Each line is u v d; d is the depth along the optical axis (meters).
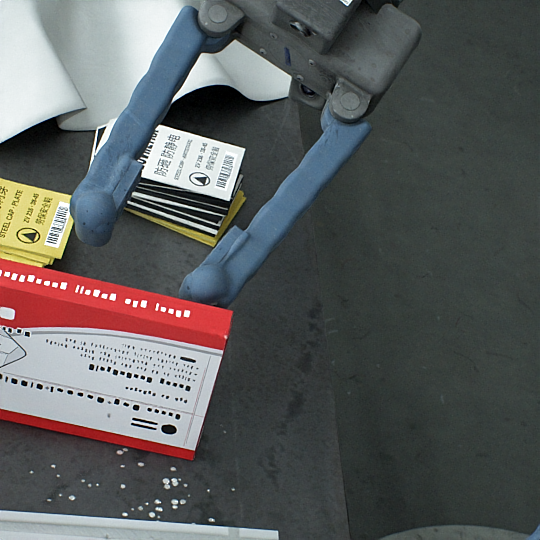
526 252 2.007
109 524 0.593
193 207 0.745
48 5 0.814
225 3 0.638
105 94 0.821
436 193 2.065
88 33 0.861
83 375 0.596
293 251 0.754
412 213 2.016
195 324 0.572
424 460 1.663
